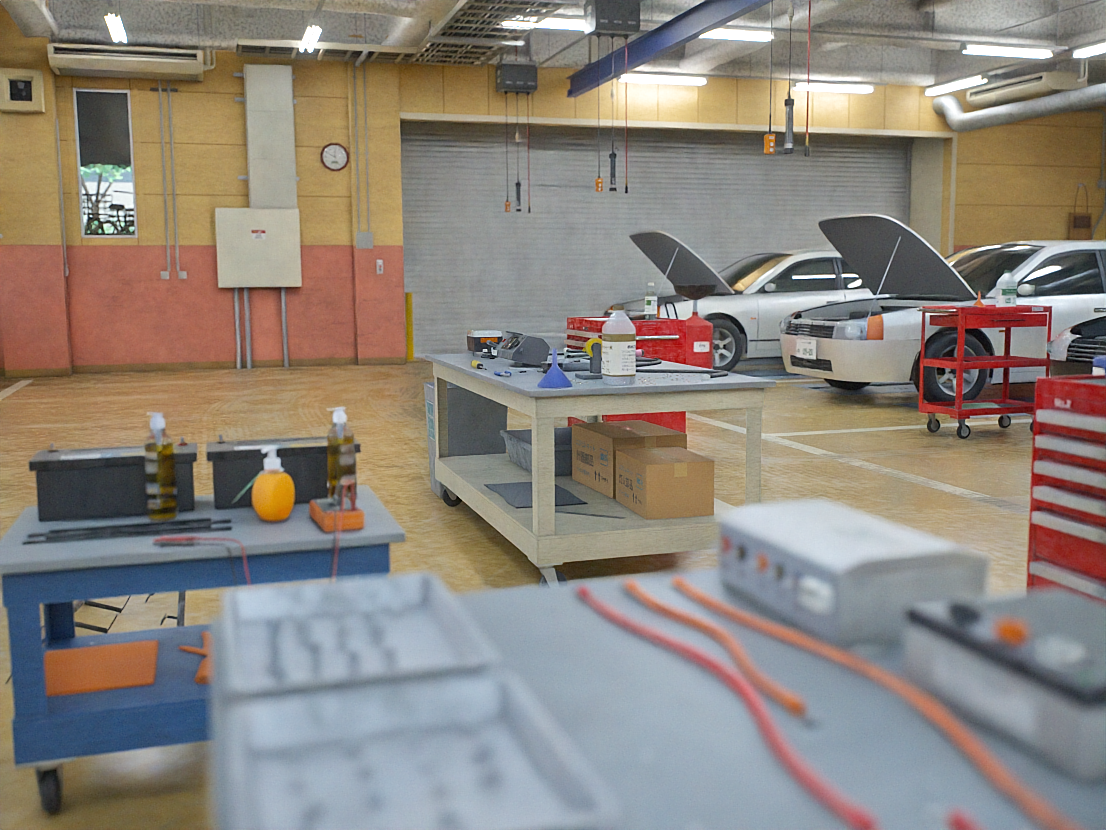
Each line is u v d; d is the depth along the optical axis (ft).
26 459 22.519
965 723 3.005
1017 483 19.049
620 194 52.442
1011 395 32.628
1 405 32.305
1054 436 8.177
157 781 8.027
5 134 40.368
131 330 43.325
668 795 2.605
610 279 52.667
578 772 2.472
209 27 42.551
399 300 45.955
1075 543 8.029
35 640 7.216
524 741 2.845
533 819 2.482
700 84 48.348
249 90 42.577
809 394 33.371
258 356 44.882
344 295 45.638
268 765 2.769
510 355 14.770
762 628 3.778
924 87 52.710
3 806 7.665
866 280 33.944
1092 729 2.636
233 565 7.526
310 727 2.916
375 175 45.087
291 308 45.059
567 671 3.427
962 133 53.624
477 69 46.238
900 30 42.283
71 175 42.040
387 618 3.953
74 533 7.769
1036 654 2.854
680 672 3.410
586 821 2.249
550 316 51.936
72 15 41.072
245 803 2.341
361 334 45.643
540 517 12.149
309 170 44.666
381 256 45.529
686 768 2.746
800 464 21.135
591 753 2.837
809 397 32.563
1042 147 55.098
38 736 7.272
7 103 39.718
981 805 2.543
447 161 49.863
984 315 23.805
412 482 19.629
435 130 49.530
